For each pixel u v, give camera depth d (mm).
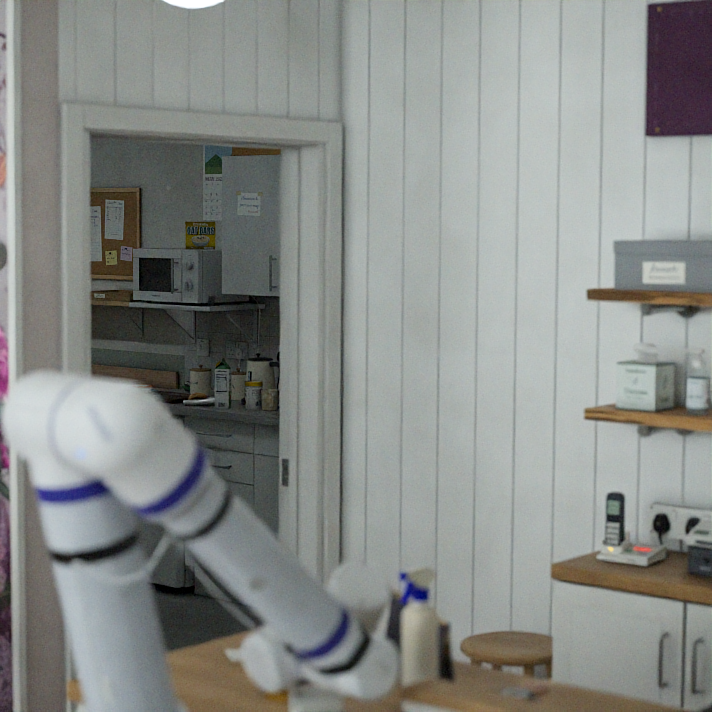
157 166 8729
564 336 4775
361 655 2501
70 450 2253
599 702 3065
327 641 2474
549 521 4845
